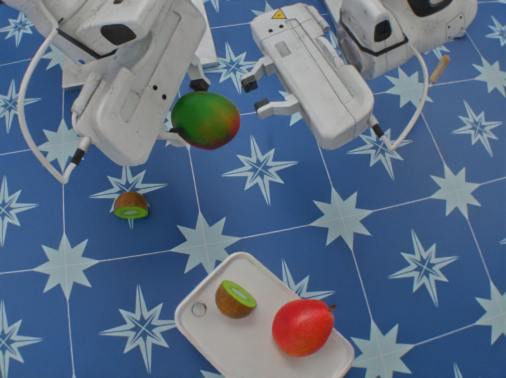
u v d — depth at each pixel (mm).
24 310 609
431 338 564
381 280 616
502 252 622
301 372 497
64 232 674
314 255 643
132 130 407
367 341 571
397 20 455
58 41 367
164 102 439
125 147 400
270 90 803
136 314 606
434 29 459
